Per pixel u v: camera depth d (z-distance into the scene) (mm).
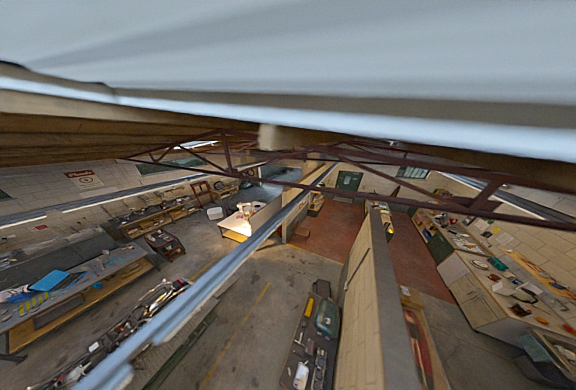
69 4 132
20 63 514
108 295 2590
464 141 244
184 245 4054
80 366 1278
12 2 140
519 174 641
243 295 2748
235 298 2697
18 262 2698
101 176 3676
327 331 1590
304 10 118
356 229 4915
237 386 1737
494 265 2520
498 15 88
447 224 3576
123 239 4313
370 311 1061
